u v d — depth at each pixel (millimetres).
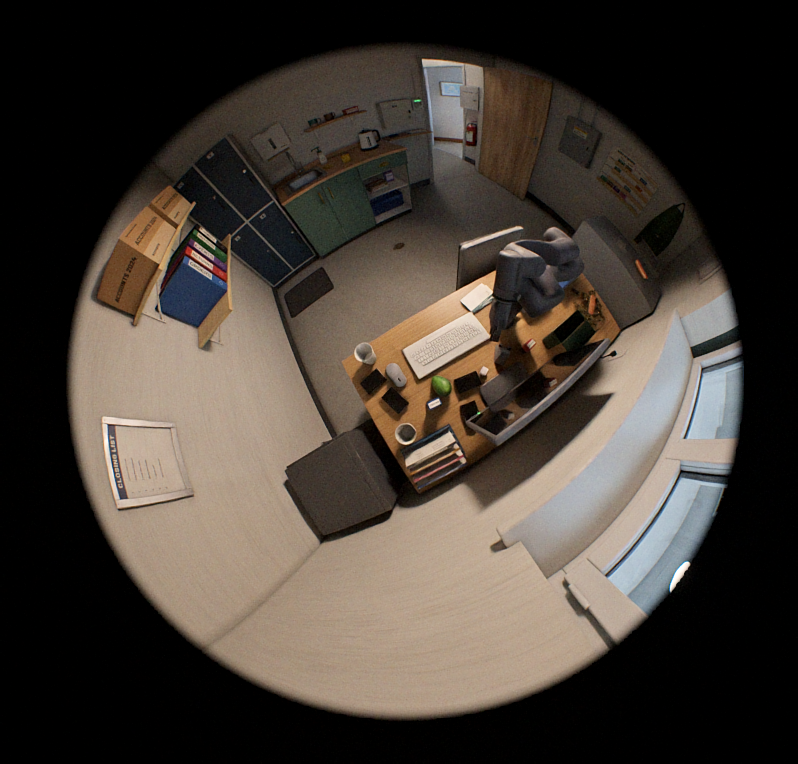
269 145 633
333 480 740
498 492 487
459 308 901
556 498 269
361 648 124
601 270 714
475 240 782
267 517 588
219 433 603
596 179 711
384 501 705
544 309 559
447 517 518
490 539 321
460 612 168
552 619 74
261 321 1387
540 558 248
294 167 1001
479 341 847
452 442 717
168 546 140
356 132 952
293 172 1092
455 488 695
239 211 909
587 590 119
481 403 830
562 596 156
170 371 447
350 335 1756
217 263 620
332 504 725
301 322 1853
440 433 811
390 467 983
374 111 740
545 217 1719
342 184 1191
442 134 2110
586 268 815
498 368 841
